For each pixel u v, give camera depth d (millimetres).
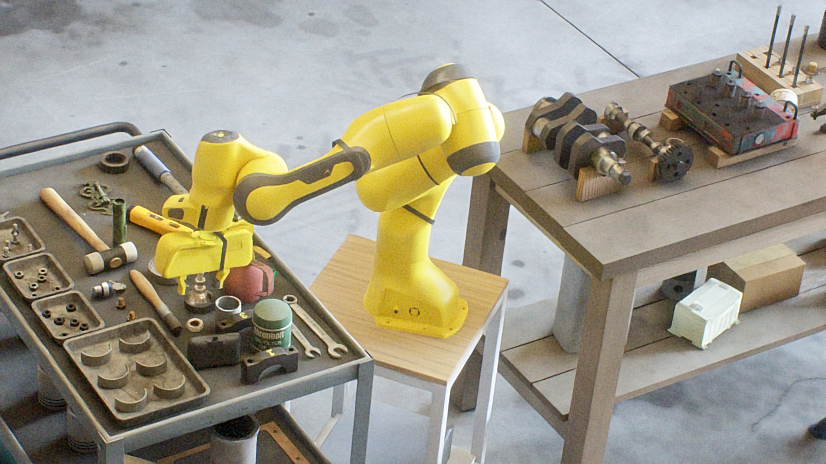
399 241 4168
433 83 3792
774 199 4508
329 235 5644
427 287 4228
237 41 6493
